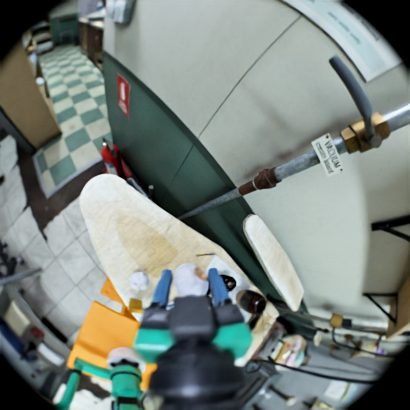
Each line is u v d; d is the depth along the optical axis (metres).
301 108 0.145
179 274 0.131
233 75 0.176
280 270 0.311
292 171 0.186
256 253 0.297
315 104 0.123
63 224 0.764
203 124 0.317
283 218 0.330
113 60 0.293
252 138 0.255
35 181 0.633
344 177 0.152
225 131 0.289
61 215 0.766
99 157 1.043
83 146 0.963
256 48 0.110
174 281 0.129
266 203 0.346
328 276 0.294
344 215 0.183
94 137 1.036
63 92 0.798
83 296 0.698
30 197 0.589
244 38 0.104
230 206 0.475
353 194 0.149
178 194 0.735
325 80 0.084
